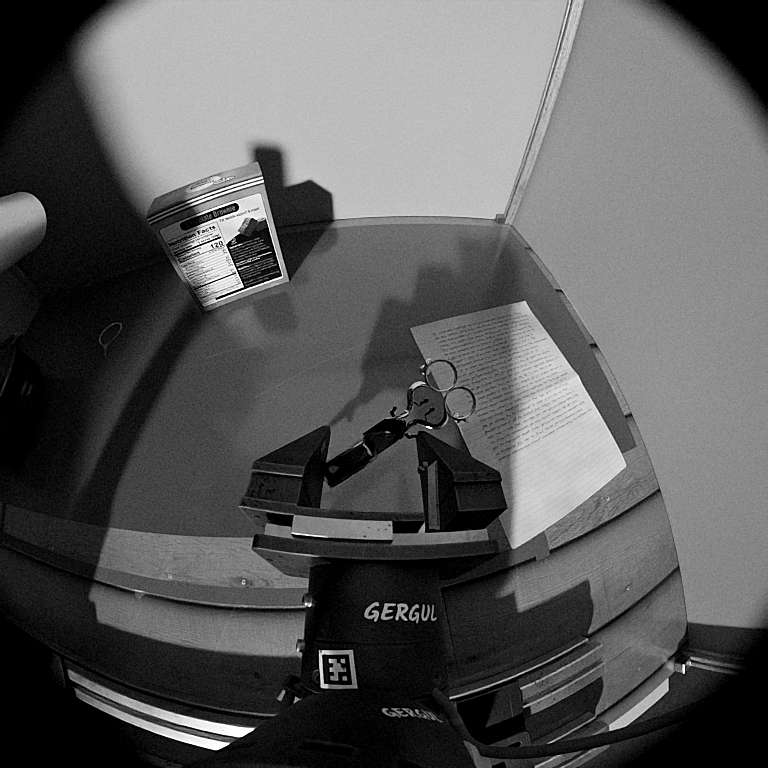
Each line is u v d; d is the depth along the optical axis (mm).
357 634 70
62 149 185
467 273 437
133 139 249
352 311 379
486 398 319
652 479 265
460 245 481
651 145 184
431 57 258
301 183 429
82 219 313
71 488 211
